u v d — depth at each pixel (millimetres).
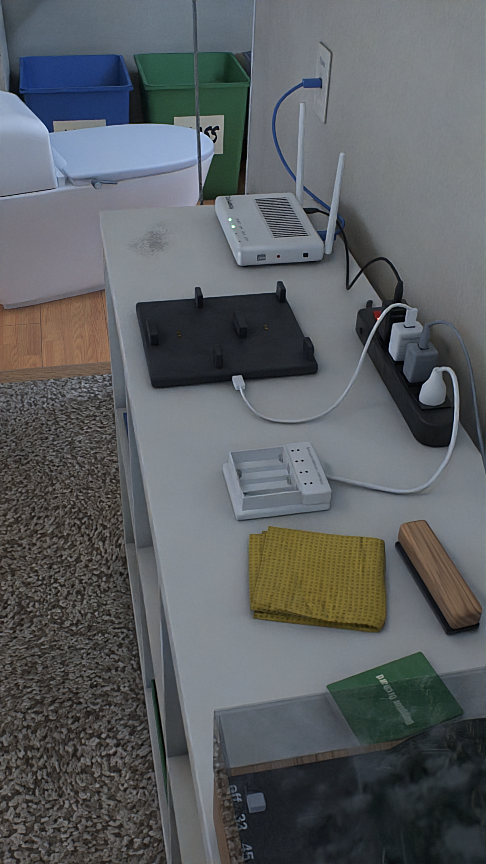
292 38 1614
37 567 1807
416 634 735
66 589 1763
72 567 1810
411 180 1130
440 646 726
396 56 1137
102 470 2055
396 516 848
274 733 657
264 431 948
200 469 894
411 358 952
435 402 934
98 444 2130
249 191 2125
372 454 922
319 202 1426
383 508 857
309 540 805
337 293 1195
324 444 933
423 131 1077
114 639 1668
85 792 1423
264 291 1193
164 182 2550
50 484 2010
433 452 928
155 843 1360
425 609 757
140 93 3389
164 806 1371
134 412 968
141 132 2694
